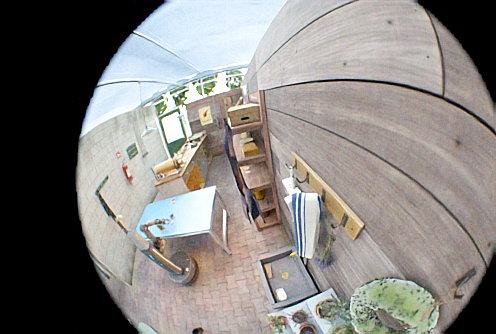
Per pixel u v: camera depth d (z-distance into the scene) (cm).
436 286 8.9
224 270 142.1
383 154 23.3
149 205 144.0
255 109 113.1
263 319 92.2
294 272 123.0
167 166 163.9
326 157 45.1
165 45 46.4
